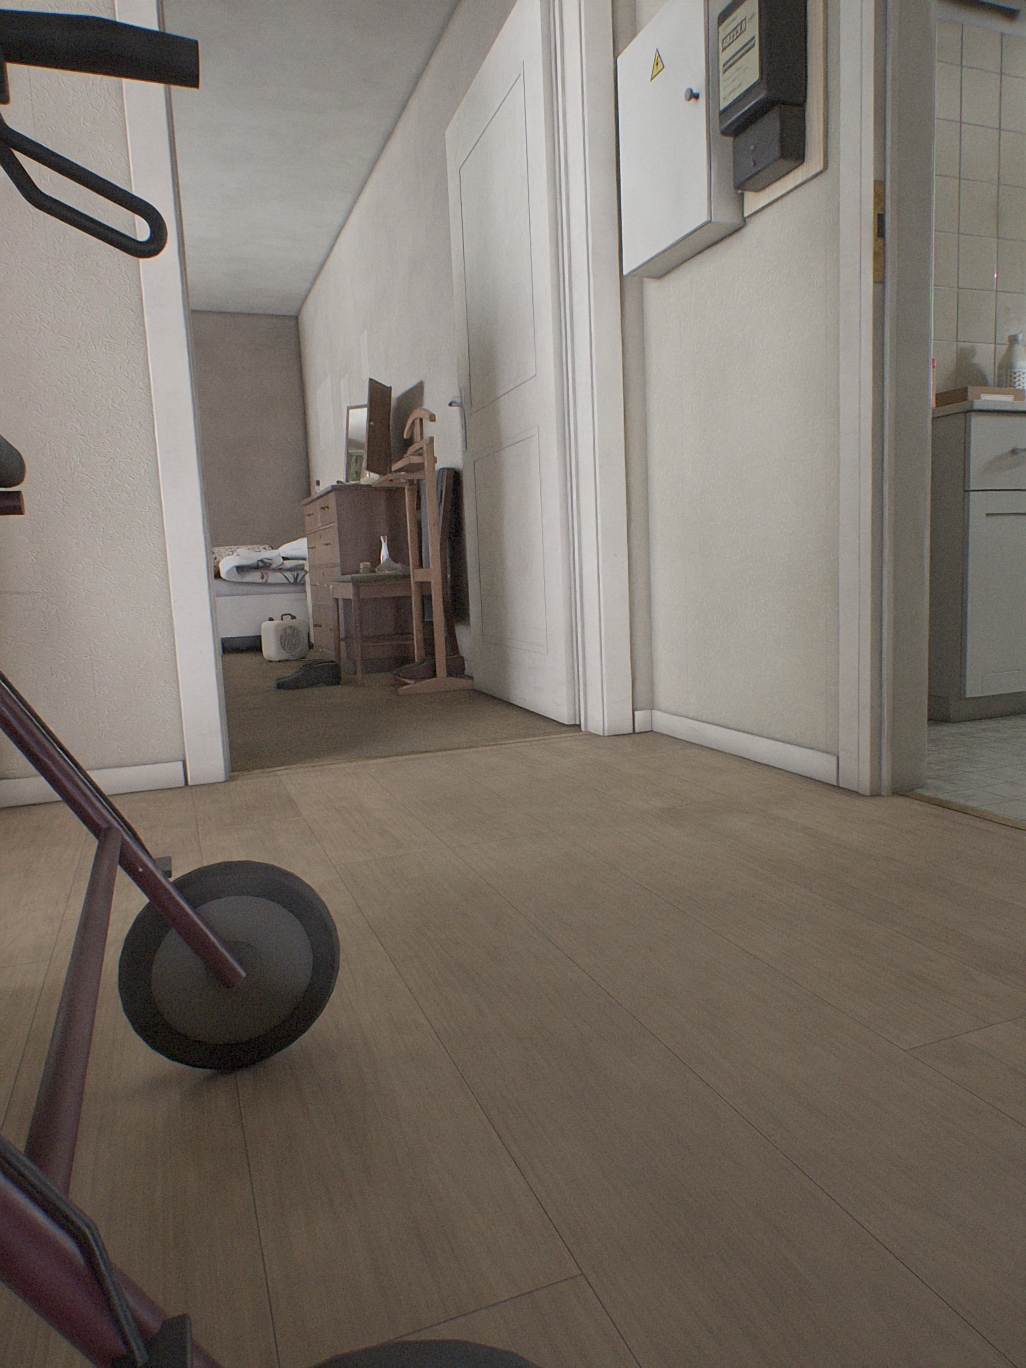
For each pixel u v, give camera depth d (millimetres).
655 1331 558
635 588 2475
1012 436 2354
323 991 893
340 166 4780
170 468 2012
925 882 1289
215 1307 591
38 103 1863
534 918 1220
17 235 1874
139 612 2034
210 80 3903
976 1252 609
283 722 2961
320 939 886
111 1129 789
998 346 2833
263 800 1933
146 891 796
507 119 2681
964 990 970
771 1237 631
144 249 700
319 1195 693
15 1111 823
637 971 1049
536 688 2864
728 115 1822
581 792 1883
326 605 4618
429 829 1662
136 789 2059
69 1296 294
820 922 1166
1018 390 2656
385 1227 657
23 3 1836
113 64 677
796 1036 892
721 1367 531
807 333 1820
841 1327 555
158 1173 728
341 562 4177
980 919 1153
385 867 1459
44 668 1977
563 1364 538
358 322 5472
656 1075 835
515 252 2712
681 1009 956
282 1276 615
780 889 1287
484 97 2851
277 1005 883
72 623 1987
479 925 1205
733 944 1111
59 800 2005
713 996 981
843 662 1787
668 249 2105
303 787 2036
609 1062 860
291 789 2022
